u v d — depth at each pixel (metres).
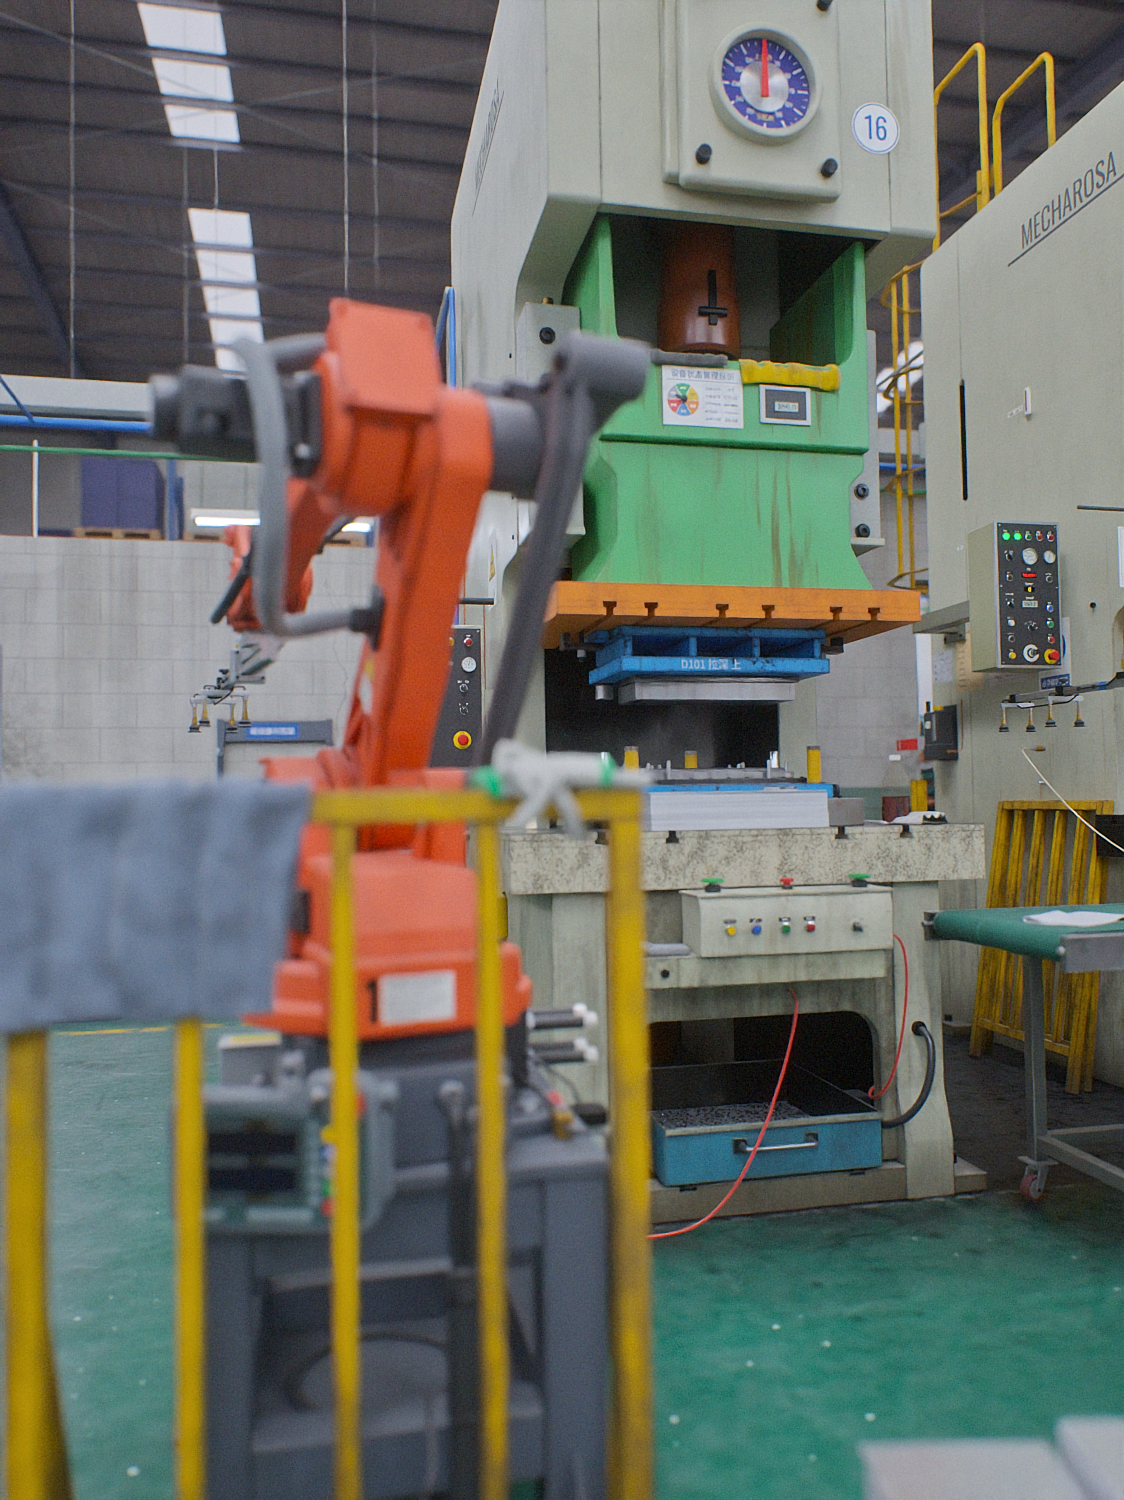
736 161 2.985
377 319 1.564
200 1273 1.309
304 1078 1.530
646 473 3.171
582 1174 1.619
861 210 3.181
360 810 1.363
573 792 1.420
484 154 4.114
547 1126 1.751
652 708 4.276
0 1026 1.228
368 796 1.365
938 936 3.153
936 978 3.237
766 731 4.120
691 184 2.979
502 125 3.707
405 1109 1.602
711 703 3.502
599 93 3.030
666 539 3.176
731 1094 3.720
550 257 3.318
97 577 6.425
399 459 1.574
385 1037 1.684
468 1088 1.643
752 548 3.231
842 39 3.189
